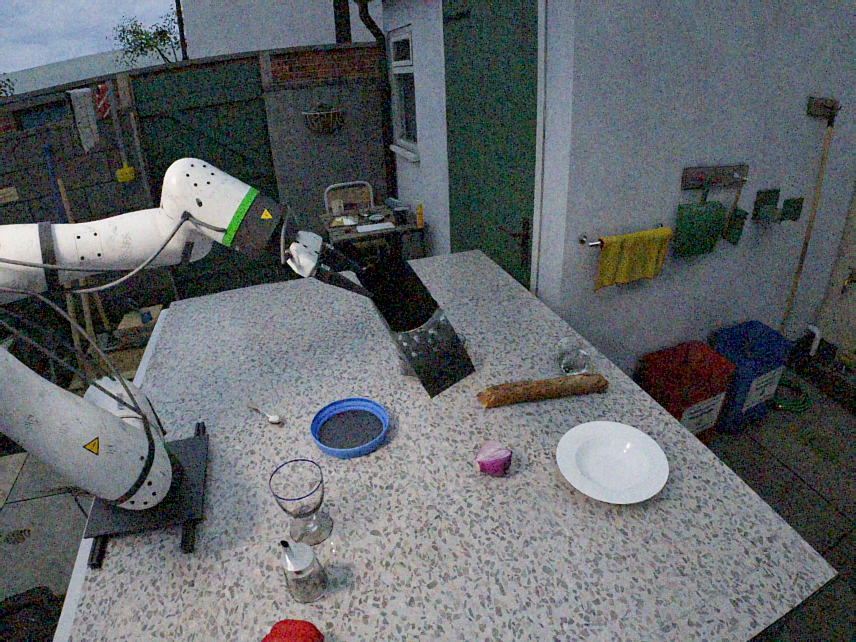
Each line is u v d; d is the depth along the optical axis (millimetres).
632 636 619
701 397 1840
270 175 3499
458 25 2004
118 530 782
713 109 1578
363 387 1224
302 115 3242
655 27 1357
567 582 716
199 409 1156
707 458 930
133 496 638
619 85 1411
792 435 2061
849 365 2224
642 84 1436
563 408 1114
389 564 767
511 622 662
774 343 2118
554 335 1412
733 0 1400
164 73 4408
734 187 1786
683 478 889
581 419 1075
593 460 950
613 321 1858
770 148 1771
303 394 1205
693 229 1697
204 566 755
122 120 2825
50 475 2005
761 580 662
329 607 695
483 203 2169
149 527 797
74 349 722
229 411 1148
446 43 2175
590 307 1780
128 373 2836
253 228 698
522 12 1508
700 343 2057
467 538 809
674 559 729
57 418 547
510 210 1930
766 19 1480
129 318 3206
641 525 802
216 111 3160
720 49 1473
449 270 1879
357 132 3437
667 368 2088
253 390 1225
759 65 1563
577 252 1643
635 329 1928
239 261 3681
